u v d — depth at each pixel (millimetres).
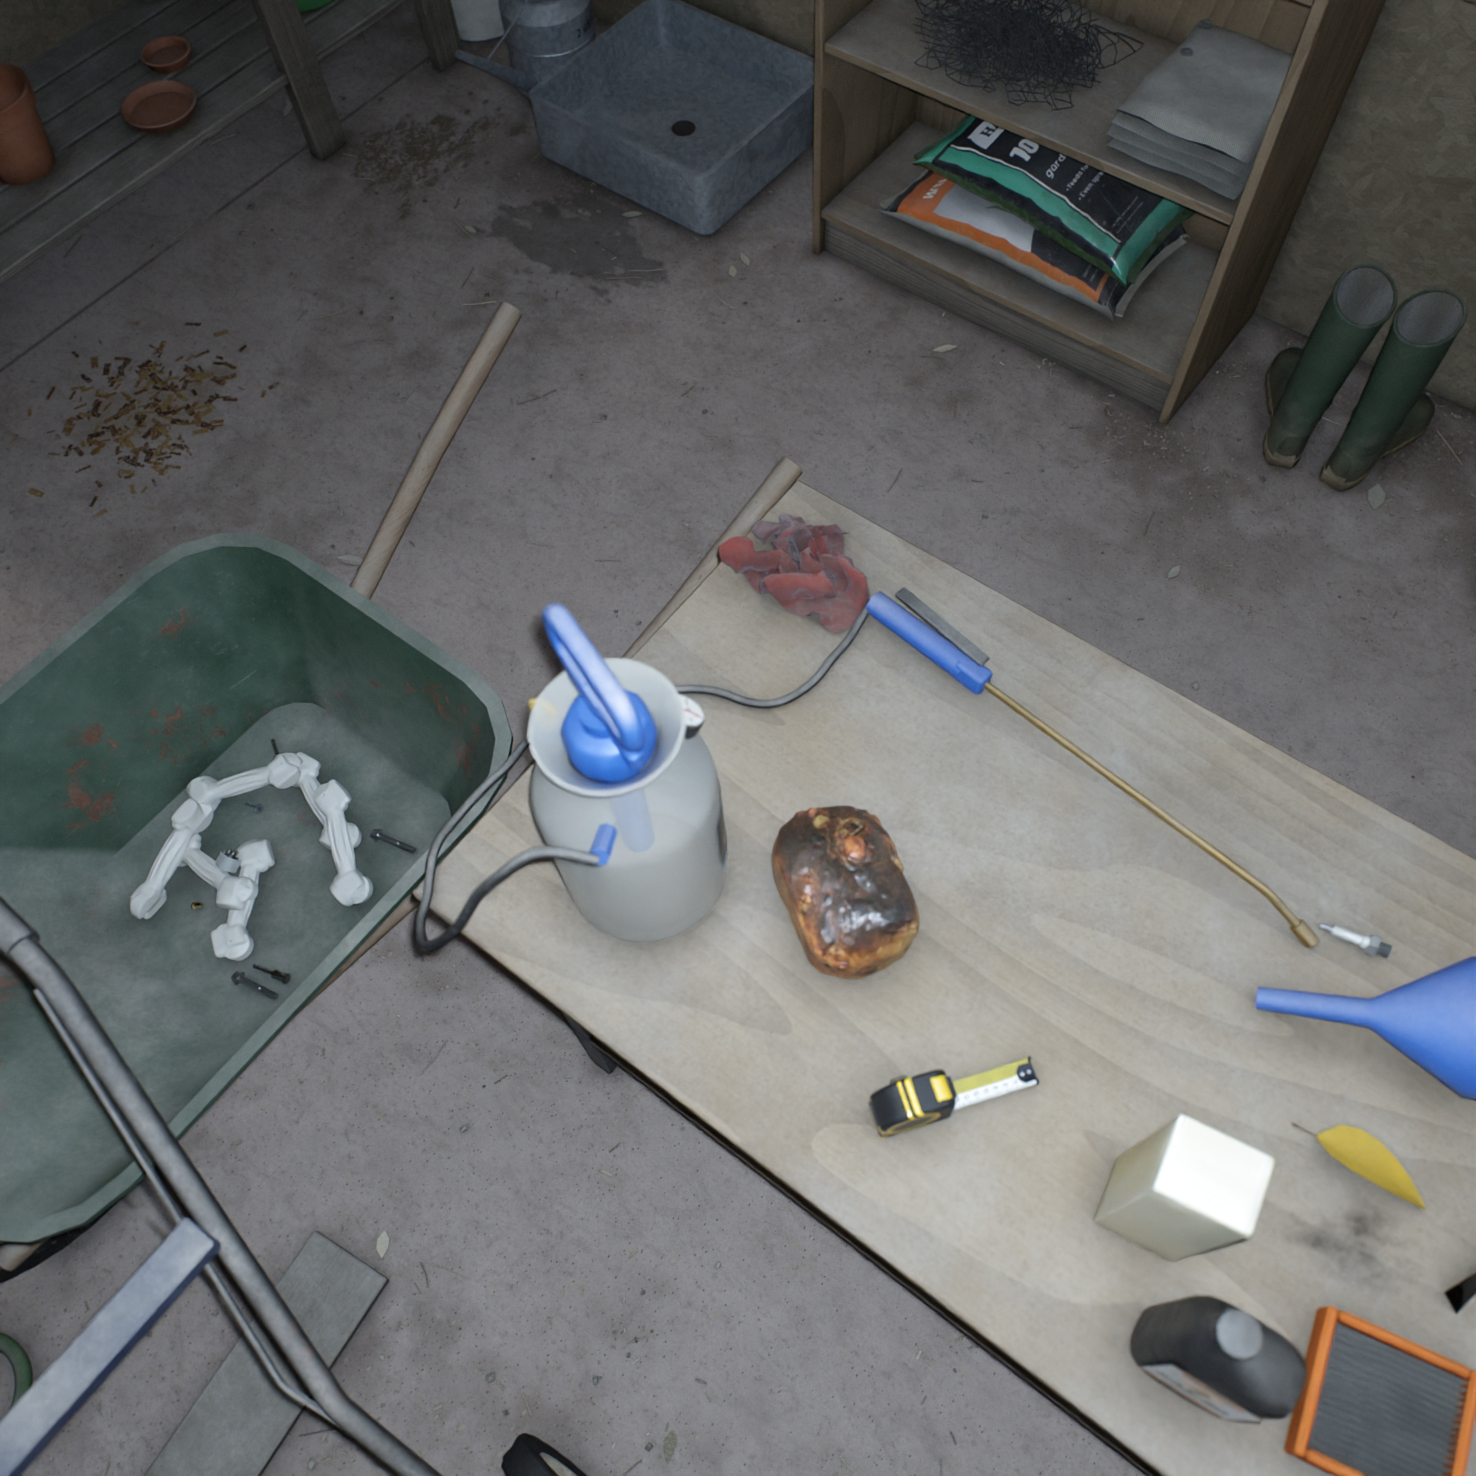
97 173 2679
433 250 2861
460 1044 1991
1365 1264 1103
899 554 1481
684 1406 1741
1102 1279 1103
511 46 3005
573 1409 1743
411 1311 1808
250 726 1904
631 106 3022
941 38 2353
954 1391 1741
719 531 2459
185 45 2861
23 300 2820
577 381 2658
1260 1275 1101
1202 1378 935
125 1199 1892
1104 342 2507
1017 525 2447
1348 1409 1034
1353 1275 1099
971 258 2631
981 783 1336
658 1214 1861
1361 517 2434
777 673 1408
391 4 2951
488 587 2411
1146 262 2555
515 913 1280
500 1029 2000
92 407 2660
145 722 1786
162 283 2834
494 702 1621
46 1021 1586
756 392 2630
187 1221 1123
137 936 1757
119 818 1799
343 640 1769
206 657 1823
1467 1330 1076
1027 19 2392
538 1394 1753
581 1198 1875
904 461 2531
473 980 2040
